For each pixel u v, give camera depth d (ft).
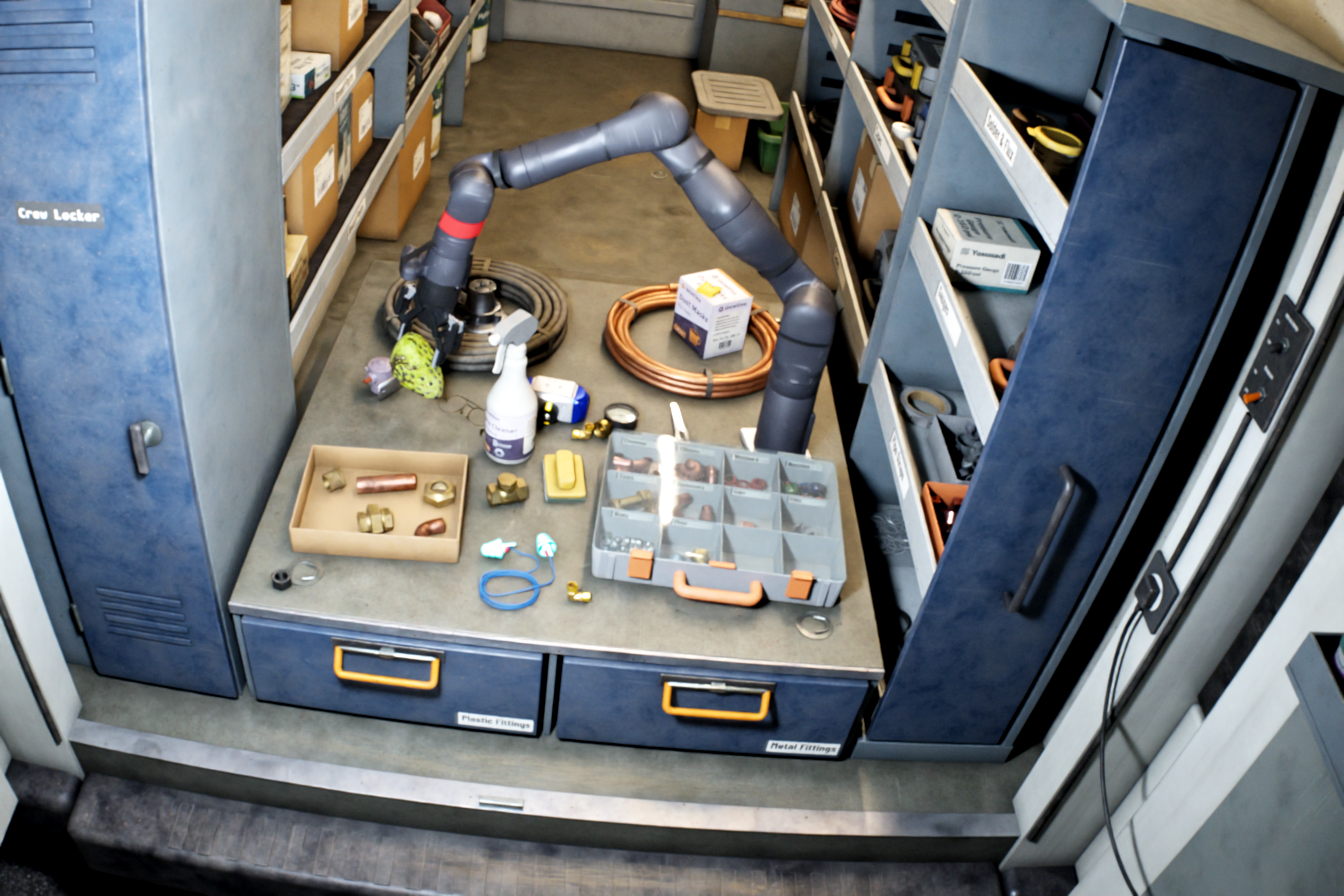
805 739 5.673
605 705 5.484
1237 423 4.028
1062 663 6.033
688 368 7.268
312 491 5.824
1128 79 3.493
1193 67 3.444
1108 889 4.935
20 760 5.247
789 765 5.809
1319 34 3.741
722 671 5.365
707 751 5.819
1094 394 4.347
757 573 5.541
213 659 5.330
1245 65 3.899
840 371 8.962
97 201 3.712
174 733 5.325
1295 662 3.324
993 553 4.905
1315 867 3.351
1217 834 4.071
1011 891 5.619
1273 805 3.715
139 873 5.192
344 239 7.067
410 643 5.218
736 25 12.247
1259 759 3.881
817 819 5.533
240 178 4.727
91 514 4.707
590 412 6.746
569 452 6.218
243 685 5.630
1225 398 4.603
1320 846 3.353
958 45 5.435
